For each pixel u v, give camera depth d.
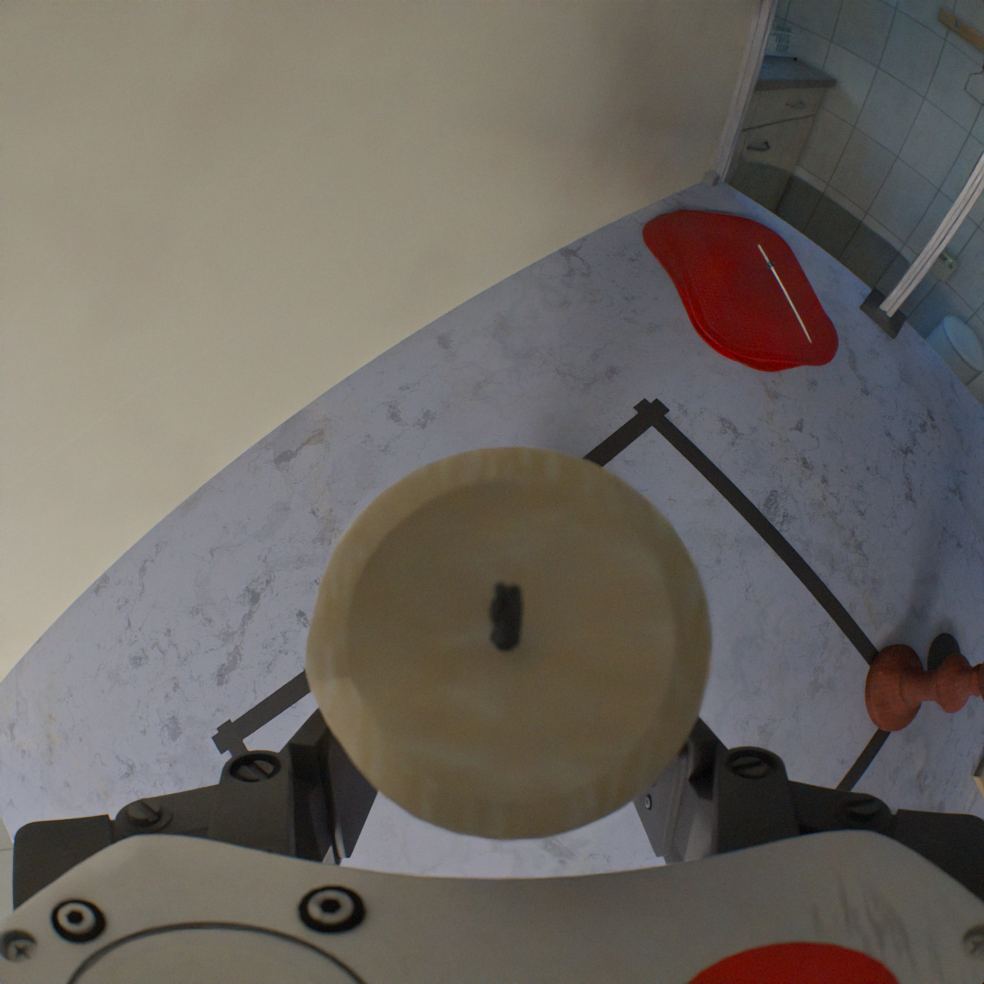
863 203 1.179
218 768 0.270
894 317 0.394
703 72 0.331
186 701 0.291
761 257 0.432
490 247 0.388
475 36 0.205
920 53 0.498
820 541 0.313
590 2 0.212
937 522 0.307
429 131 0.253
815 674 0.273
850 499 0.325
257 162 0.200
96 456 0.259
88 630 0.314
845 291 0.425
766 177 1.245
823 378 0.375
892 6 0.424
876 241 1.236
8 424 0.185
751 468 0.342
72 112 0.104
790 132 1.076
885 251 1.227
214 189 0.195
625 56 0.274
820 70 0.908
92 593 0.328
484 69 0.231
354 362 0.391
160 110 0.138
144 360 0.242
